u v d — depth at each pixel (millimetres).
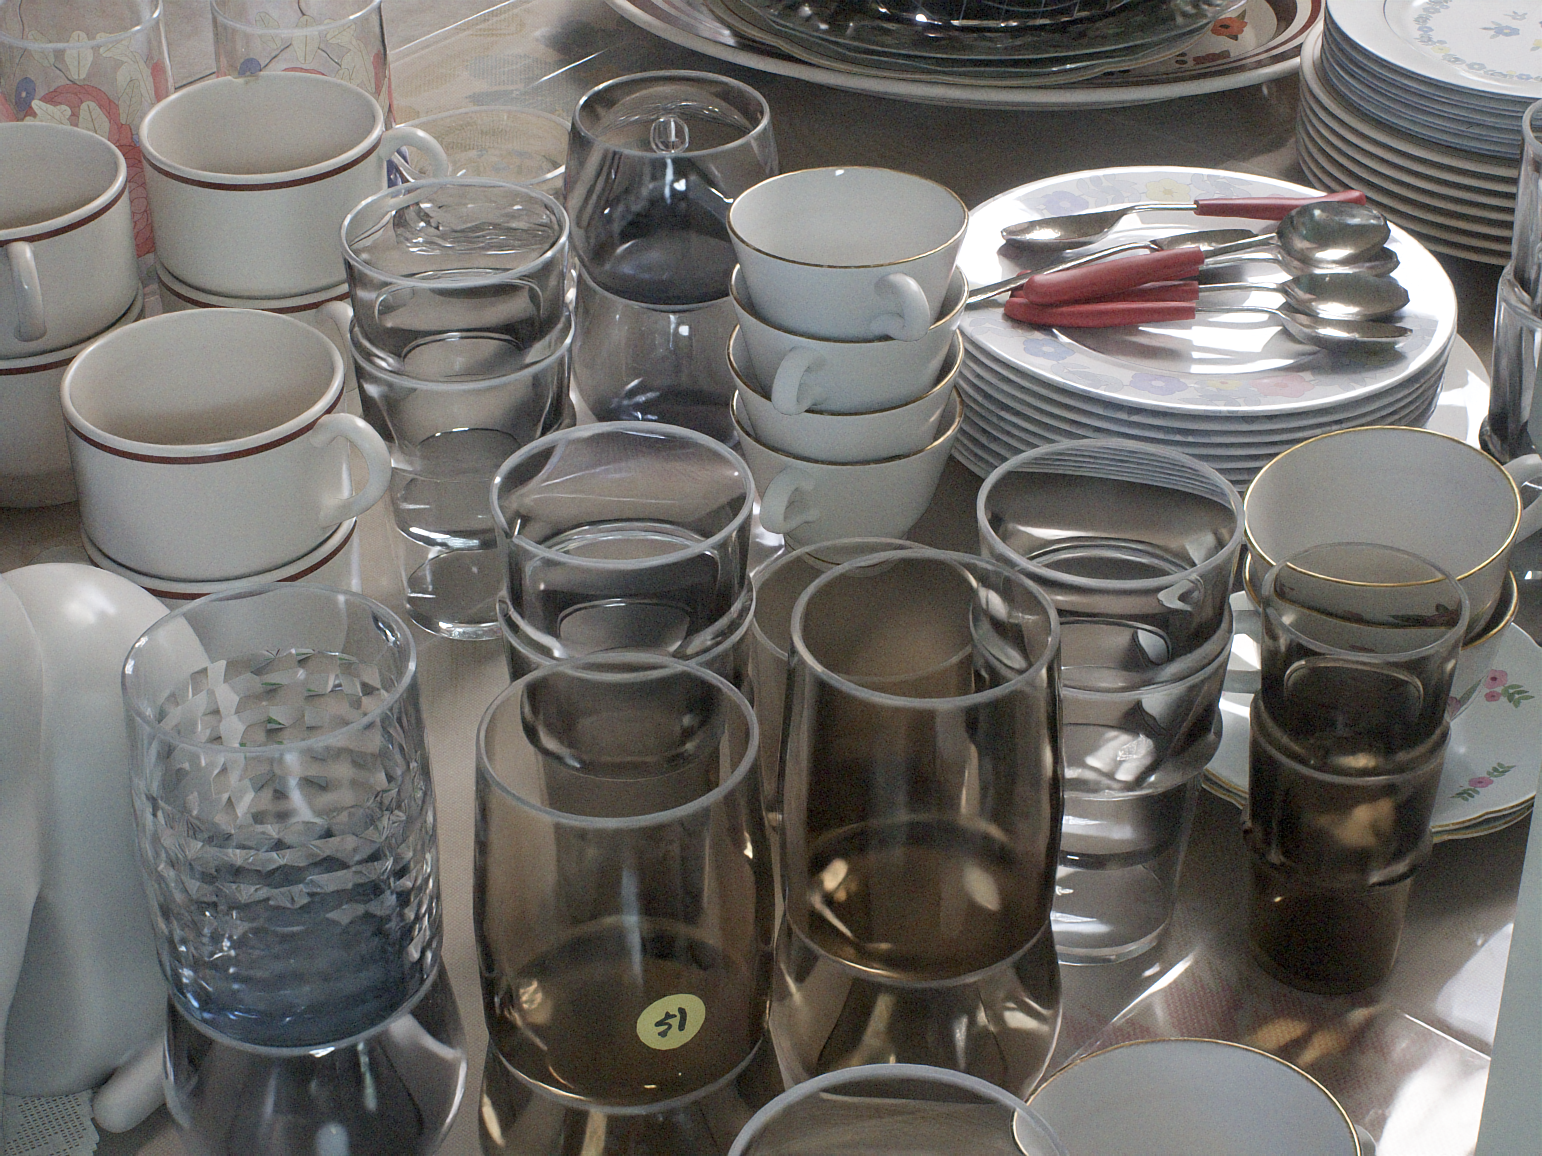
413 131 1201
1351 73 1355
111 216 1157
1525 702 1059
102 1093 903
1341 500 1055
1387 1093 929
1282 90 1514
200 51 3366
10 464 1183
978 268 1201
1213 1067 782
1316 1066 939
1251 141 1467
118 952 893
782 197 1133
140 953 899
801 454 1118
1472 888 1008
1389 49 1331
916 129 1479
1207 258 1177
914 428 1113
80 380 1051
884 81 1432
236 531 1023
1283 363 1156
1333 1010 960
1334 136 1361
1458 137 1317
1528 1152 552
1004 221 1235
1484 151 1308
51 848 862
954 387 1156
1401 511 1055
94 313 1166
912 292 1055
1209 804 1046
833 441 1106
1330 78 1366
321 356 1065
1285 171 1441
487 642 1126
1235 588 1154
